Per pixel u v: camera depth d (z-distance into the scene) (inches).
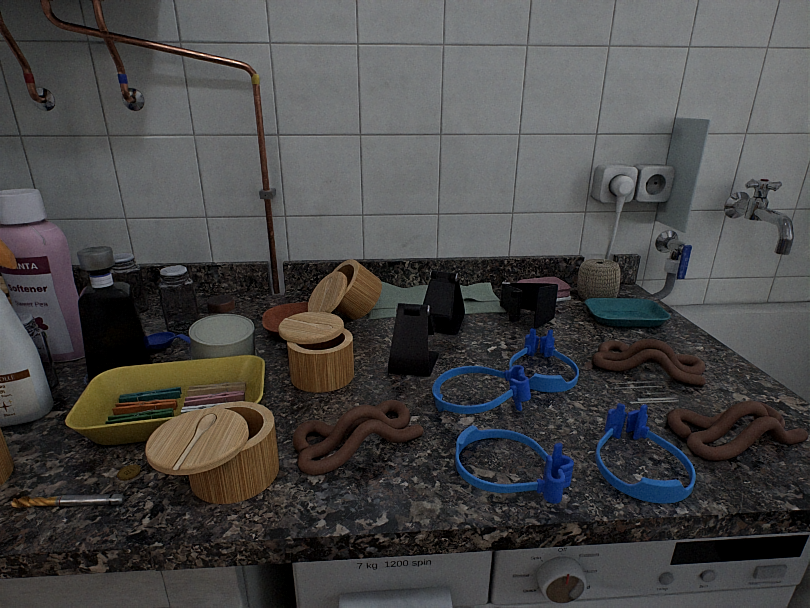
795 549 22.31
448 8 33.68
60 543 17.39
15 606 18.97
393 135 36.54
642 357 27.27
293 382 26.76
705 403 25.40
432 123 36.42
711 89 36.90
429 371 28.05
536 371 28.32
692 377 26.77
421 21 33.86
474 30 34.30
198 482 18.89
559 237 40.45
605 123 37.29
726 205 40.32
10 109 34.12
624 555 21.74
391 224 39.05
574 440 22.65
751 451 21.97
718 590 23.38
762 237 41.73
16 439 22.64
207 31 33.19
